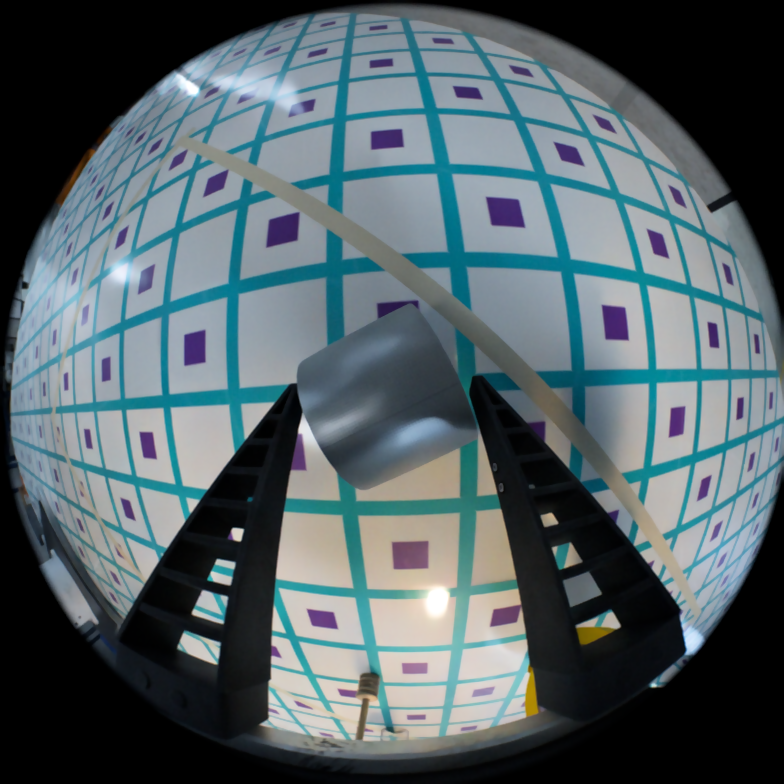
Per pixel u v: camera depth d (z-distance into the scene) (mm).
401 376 80
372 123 132
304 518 152
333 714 174
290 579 157
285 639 164
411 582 151
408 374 80
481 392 92
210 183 142
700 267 119
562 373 137
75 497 182
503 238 133
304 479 150
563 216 129
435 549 148
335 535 152
